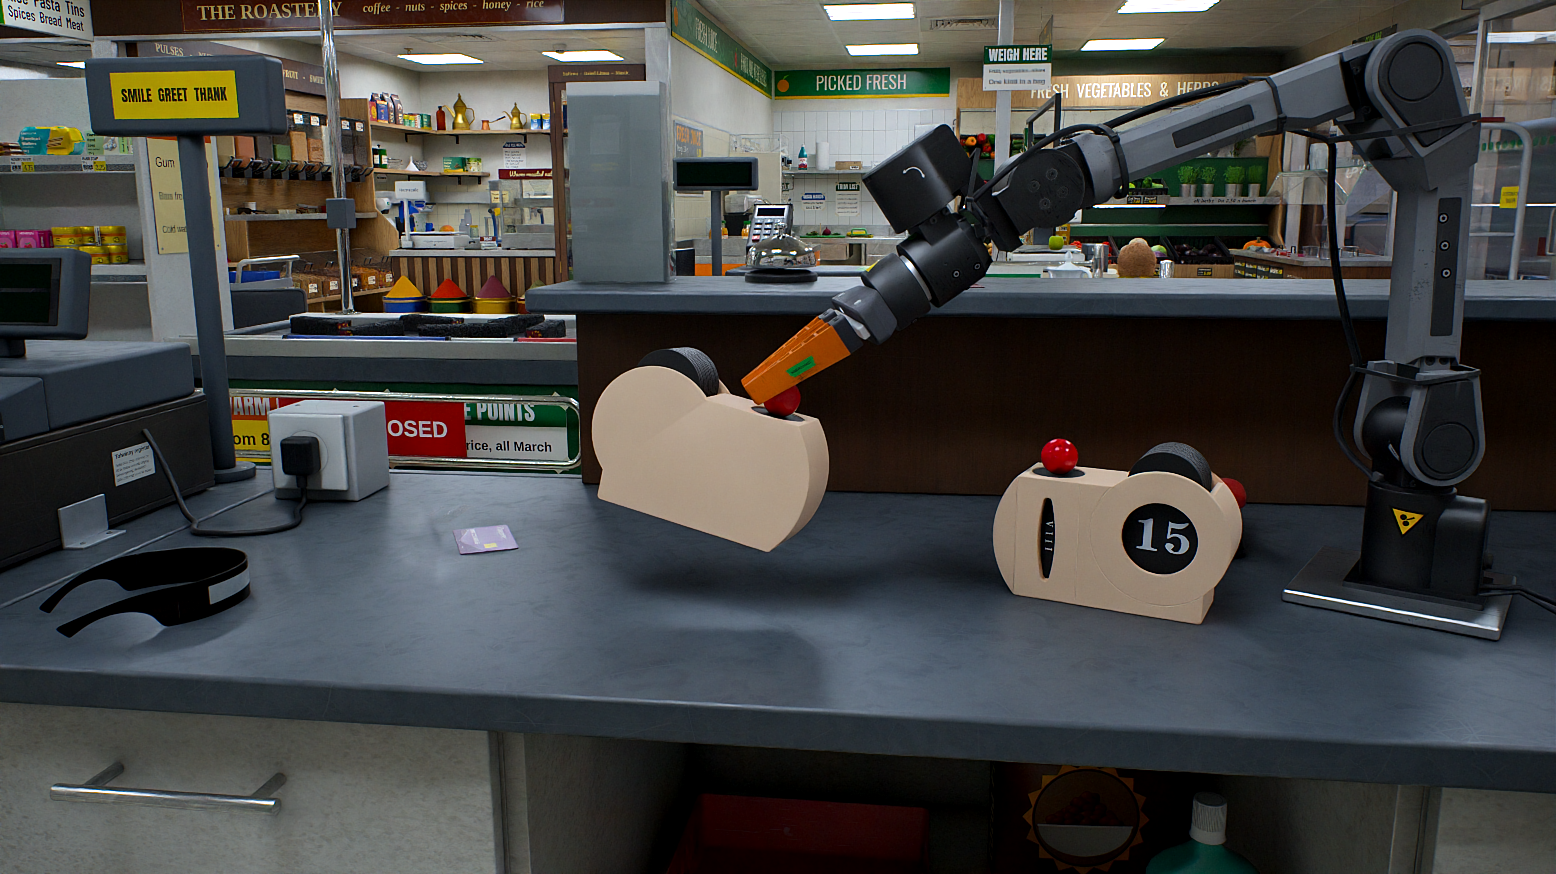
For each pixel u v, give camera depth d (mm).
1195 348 1215
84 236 2815
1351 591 928
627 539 1116
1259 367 1210
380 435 1307
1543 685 772
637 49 8884
